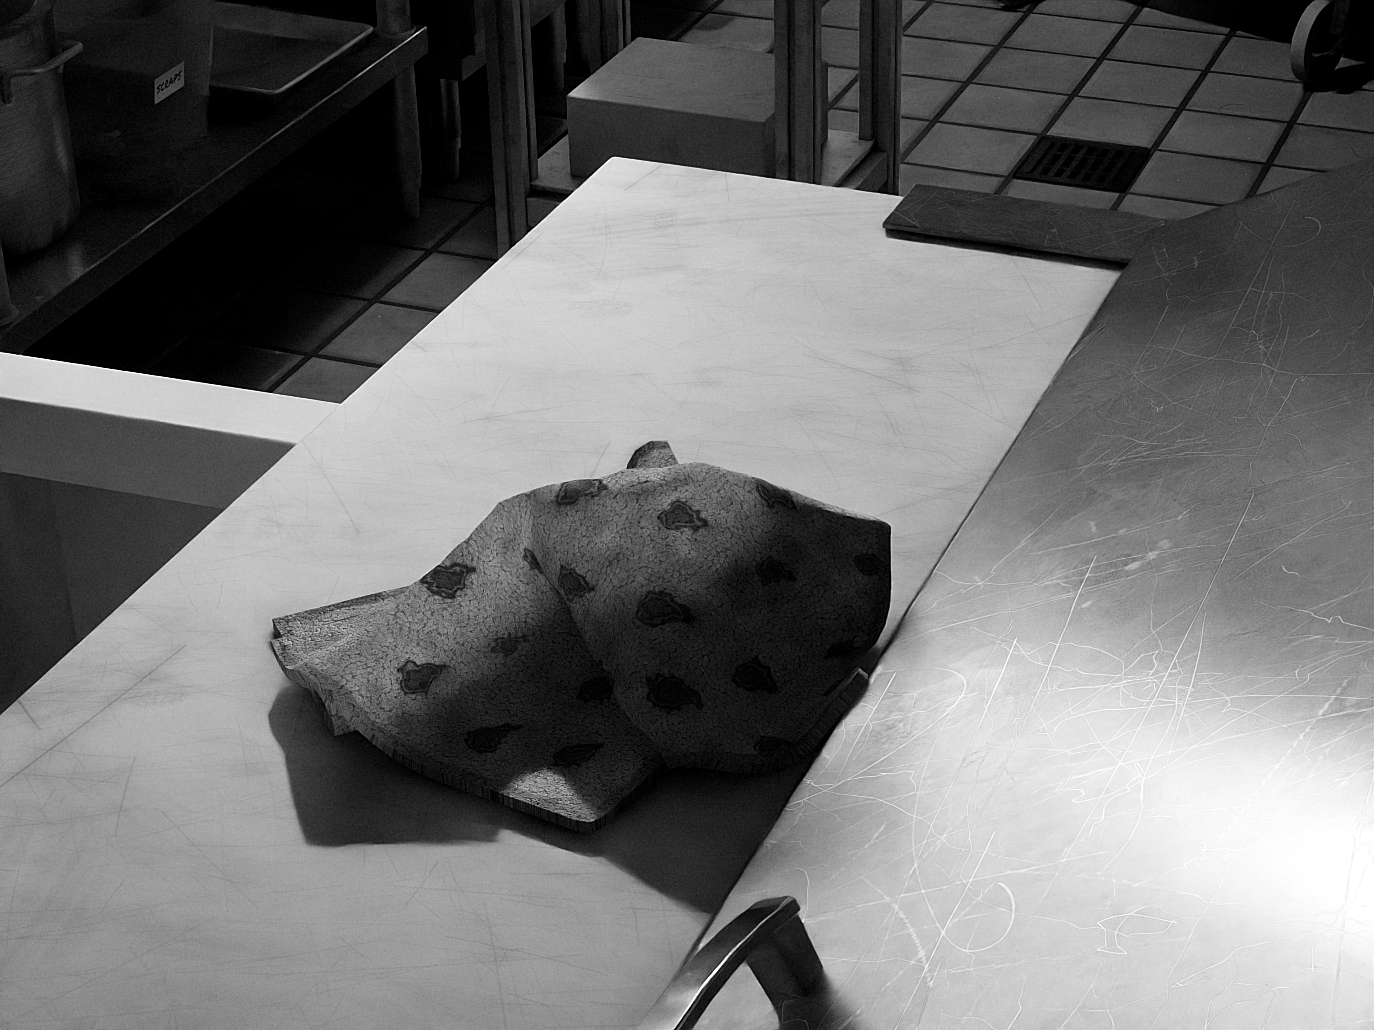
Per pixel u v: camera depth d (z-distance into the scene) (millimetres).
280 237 3442
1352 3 4094
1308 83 3820
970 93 3812
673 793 831
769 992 690
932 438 1022
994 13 4090
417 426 1039
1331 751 673
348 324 3224
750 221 1197
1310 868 629
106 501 1926
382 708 850
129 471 1850
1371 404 859
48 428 1856
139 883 798
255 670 895
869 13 3201
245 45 3316
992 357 1078
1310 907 614
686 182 1236
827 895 730
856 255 1164
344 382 3092
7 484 1956
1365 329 920
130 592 1958
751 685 860
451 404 1054
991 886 693
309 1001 751
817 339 1096
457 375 1076
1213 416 913
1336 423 858
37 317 2703
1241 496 842
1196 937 625
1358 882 614
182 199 2923
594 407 1049
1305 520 803
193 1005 750
